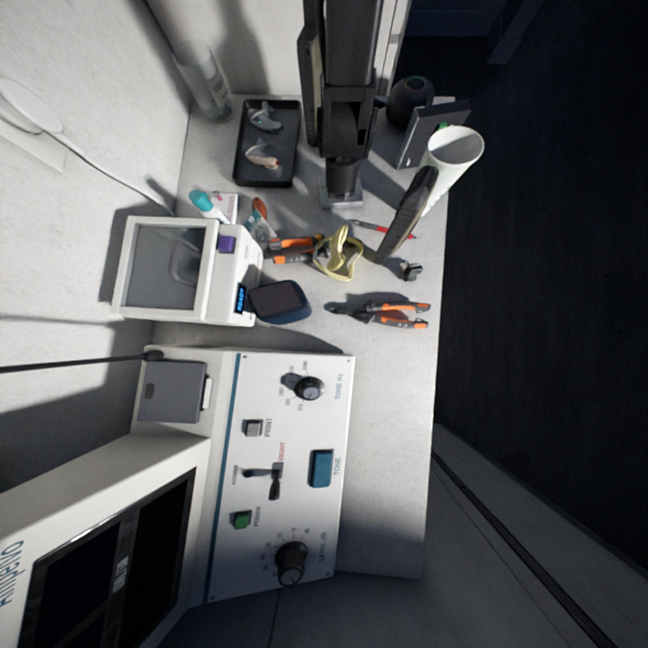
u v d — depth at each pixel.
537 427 0.999
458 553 0.339
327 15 0.142
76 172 0.219
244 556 0.234
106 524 0.149
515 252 1.066
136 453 0.193
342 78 0.172
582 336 1.022
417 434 0.306
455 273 1.071
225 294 0.240
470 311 1.053
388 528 0.297
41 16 0.184
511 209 1.084
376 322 0.304
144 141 0.288
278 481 0.232
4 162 0.173
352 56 0.159
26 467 0.205
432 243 0.326
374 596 0.274
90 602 0.144
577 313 1.031
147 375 0.227
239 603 0.259
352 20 0.142
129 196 0.276
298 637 0.232
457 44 1.168
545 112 1.117
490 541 0.364
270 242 0.305
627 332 1.015
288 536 0.246
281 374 0.252
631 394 0.993
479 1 1.051
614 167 1.080
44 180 0.197
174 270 0.204
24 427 0.201
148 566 0.178
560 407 1.001
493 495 0.479
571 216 1.069
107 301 0.263
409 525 0.297
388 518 0.299
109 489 0.151
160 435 0.228
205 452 0.224
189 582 0.218
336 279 0.328
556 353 1.021
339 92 0.179
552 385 1.010
